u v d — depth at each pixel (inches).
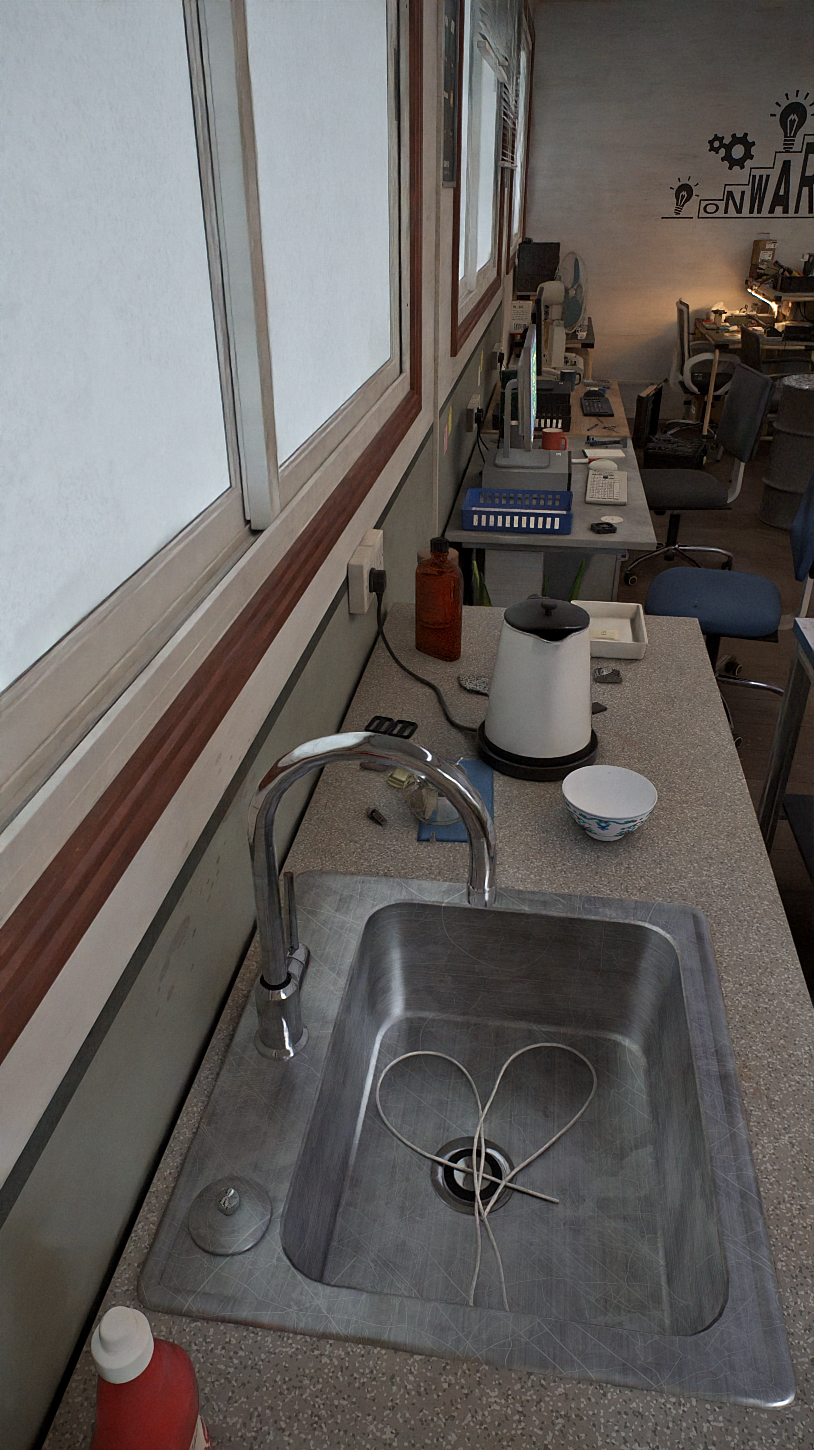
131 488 33.04
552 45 253.86
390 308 73.51
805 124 254.16
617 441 145.23
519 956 44.19
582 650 50.39
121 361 31.59
